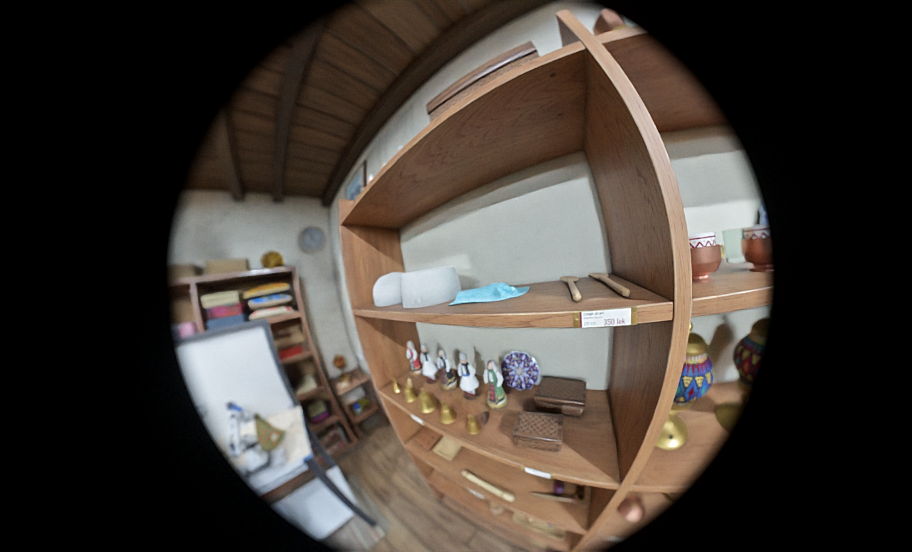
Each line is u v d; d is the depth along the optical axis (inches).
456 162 14.78
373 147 36.07
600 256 14.79
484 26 12.91
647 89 4.89
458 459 20.79
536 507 10.97
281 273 39.47
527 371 19.96
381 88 24.23
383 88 24.40
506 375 21.49
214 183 19.99
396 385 23.26
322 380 41.96
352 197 44.15
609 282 9.24
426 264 28.65
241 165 22.59
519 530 12.42
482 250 22.35
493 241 21.29
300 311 40.64
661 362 5.09
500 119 9.74
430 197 21.55
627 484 4.89
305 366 47.58
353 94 23.07
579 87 6.37
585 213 14.95
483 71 8.47
